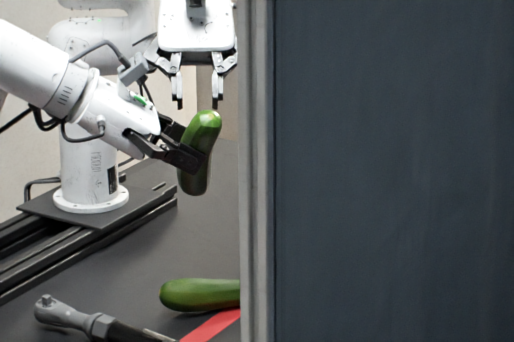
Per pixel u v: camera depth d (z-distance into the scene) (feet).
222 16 6.123
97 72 5.720
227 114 16.579
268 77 2.621
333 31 2.756
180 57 6.065
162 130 6.006
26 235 7.685
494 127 3.564
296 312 2.843
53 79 5.602
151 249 7.632
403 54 3.019
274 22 2.617
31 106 5.793
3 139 9.401
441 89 3.262
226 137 16.690
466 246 3.509
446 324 3.538
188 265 7.437
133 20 7.490
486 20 3.337
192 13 6.100
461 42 3.278
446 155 3.350
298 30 2.641
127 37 7.462
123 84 5.727
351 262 2.997
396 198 3.124
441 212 3.394
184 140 5.854
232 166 8.806
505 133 3.685
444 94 3.279
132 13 7.517
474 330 3.640
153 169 8.766
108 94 5.708
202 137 5.769
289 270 2.785
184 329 6.756
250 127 2.679
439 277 3.460
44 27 9.494
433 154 3.296
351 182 2.928
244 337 2.836
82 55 5.647
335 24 2.756
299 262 2.815
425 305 3.428
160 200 8.045
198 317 6.873
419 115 3.168
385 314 3.184
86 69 5.685
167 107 10.737
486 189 3.535
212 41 6.074
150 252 7.595
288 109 2.663
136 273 7.348
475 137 3.418
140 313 6.917
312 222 2.835
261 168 2.684
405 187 3.159
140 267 7.417
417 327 3.401
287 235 2.751
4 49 5.519
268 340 2.810
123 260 7.501
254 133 2.686
